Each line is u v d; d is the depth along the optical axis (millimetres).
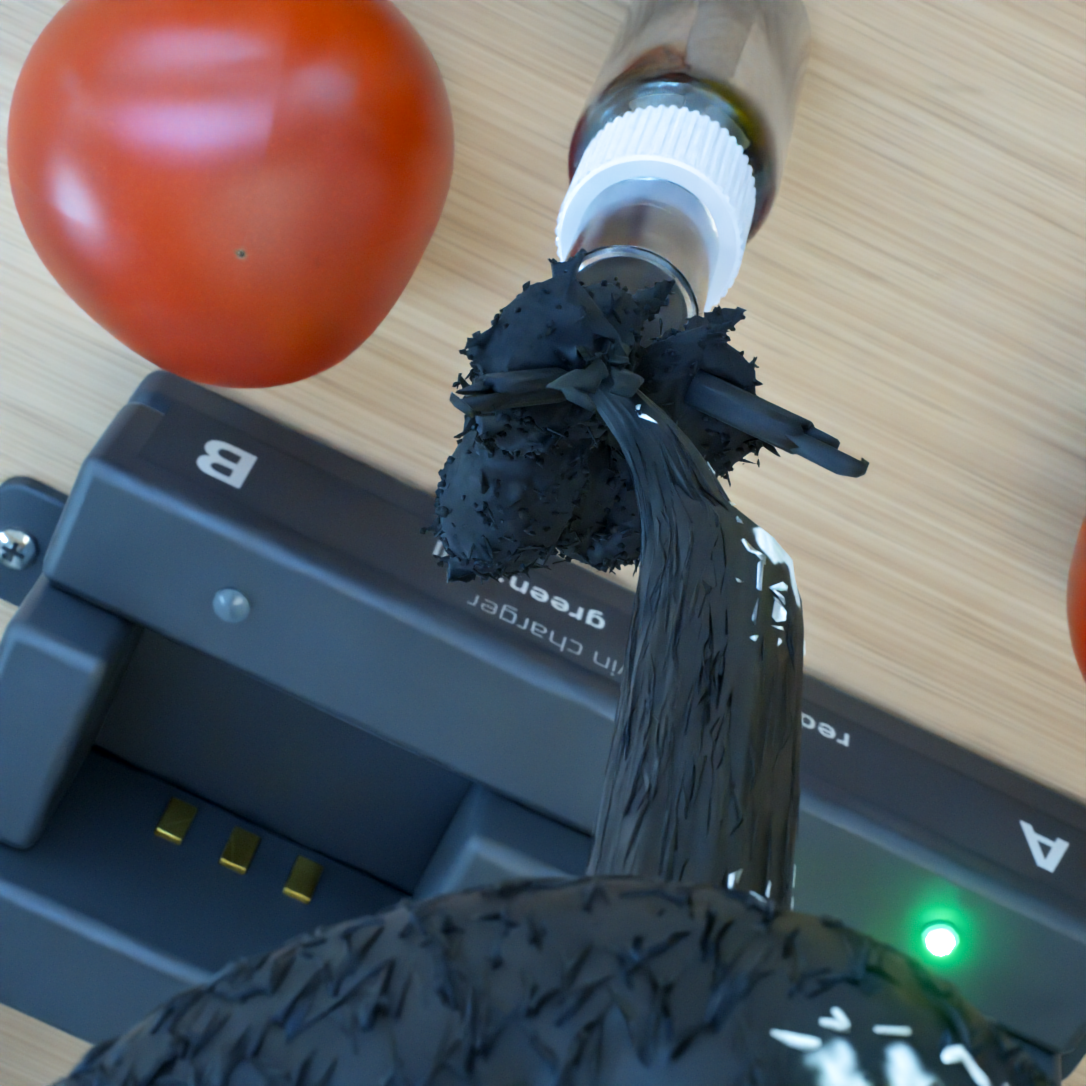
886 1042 98
